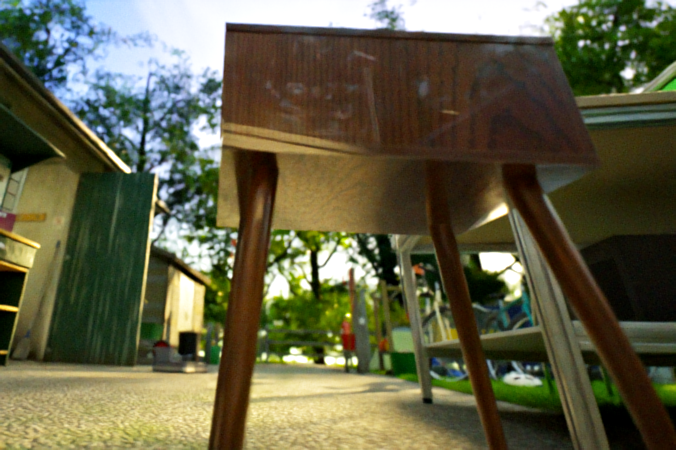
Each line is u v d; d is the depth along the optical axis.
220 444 0.395
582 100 0.965
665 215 1.570
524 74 0.582
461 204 0.661
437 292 4.293
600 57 16.458
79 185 5.008
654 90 1.796
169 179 19.562
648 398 0.418
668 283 1.127
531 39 0.609
